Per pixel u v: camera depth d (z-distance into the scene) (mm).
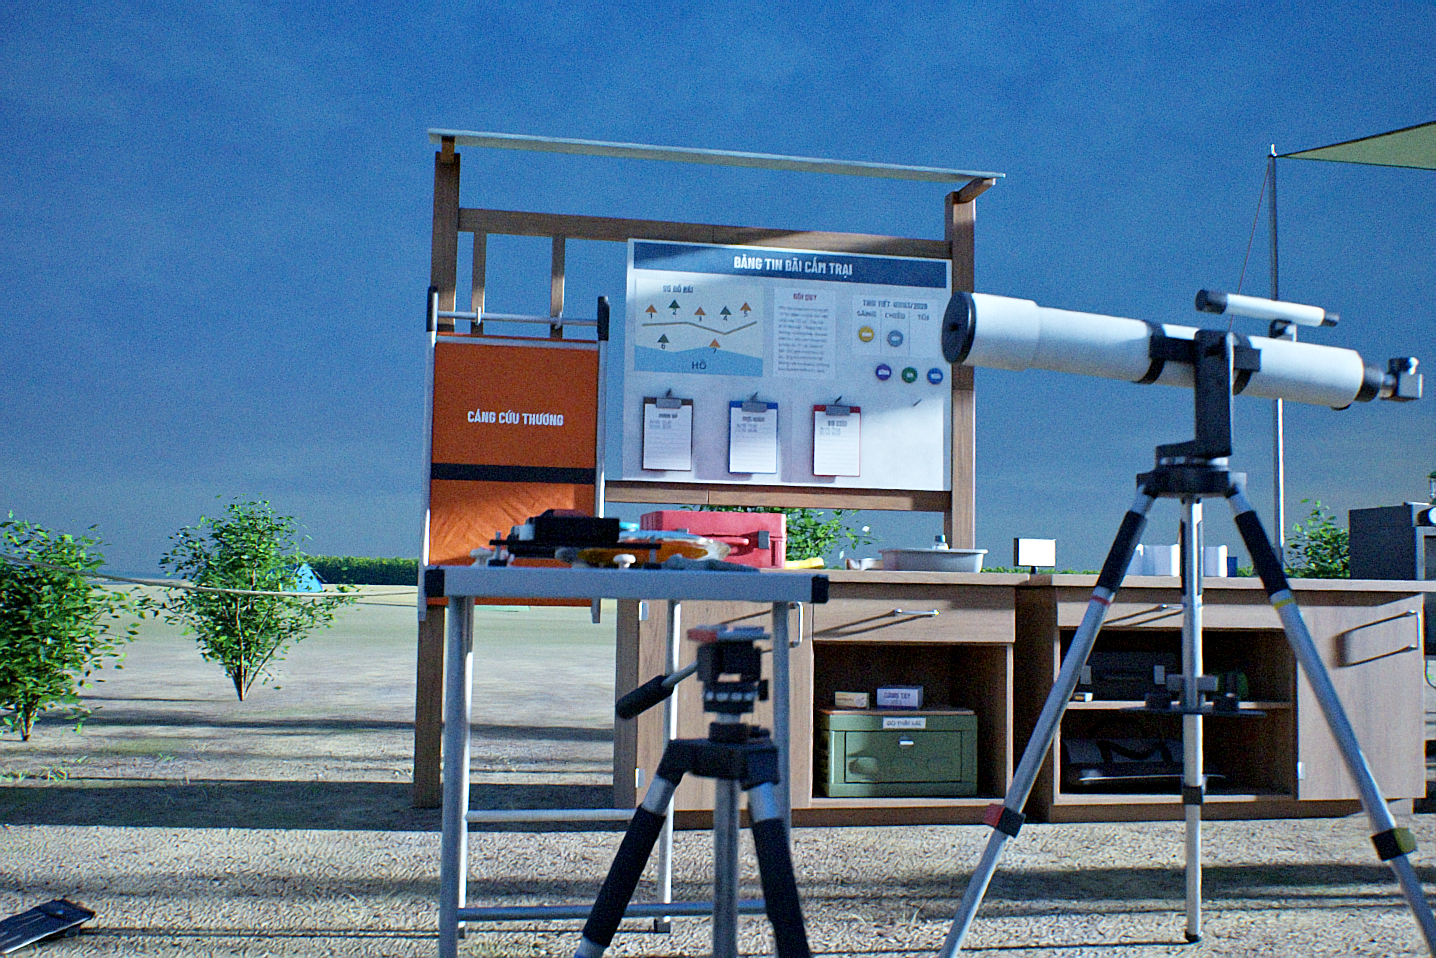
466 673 2816
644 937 2858
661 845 2903
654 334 4747
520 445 4556
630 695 1620
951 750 4376
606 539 2061
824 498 4838
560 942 2804
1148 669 4584
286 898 3142
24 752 5654
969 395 4948
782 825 1391
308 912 3013
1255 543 2365
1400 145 4972
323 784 4953
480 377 4543
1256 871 3641
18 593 6227
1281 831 4277
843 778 4303
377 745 6198
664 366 4746
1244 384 2478
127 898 3100
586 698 9102
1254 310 2529
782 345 4833
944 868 3635
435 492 4494
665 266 4773
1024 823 4376
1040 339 2394
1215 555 4767
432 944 2767
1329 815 4573
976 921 3045
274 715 7500
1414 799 4808
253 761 5547
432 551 4481
